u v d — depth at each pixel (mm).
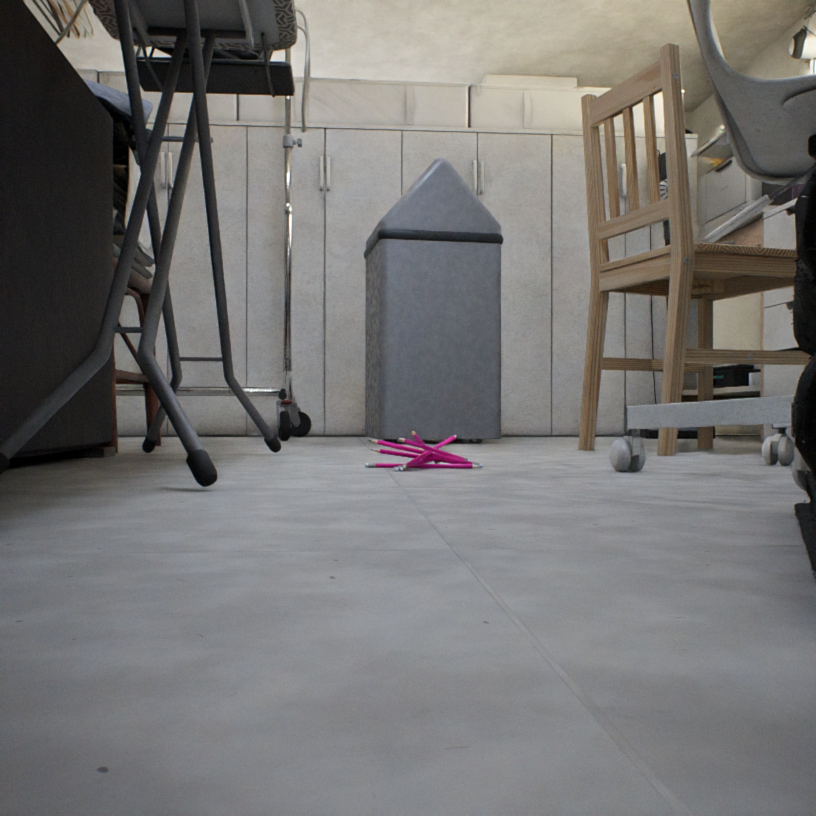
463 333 2503
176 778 196
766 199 1252
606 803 184
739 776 198
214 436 3287
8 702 248
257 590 407
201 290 3267
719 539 577
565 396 3380
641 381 3405
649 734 224
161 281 1135
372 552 520
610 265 2011
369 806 182
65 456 1671
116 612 361
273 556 505
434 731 226
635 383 3403
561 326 3380
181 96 3286
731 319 4149
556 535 595
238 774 199
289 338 2984
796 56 3672
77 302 1526
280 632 328
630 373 3402
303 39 4434
